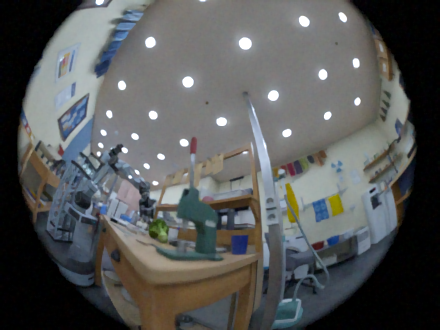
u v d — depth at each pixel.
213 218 0.397
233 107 1.872
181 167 3.335
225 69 1.429
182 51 1.245
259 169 3.116
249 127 2.140
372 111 1.119
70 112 0.915
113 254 0.198
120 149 1.096
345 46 0.604
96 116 2.060
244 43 1.123
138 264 0.120
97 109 1.904
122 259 0.189
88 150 2.946
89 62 0.683
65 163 0.779
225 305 0.275
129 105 1.892
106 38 0.613
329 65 1.005
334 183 1.674
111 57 0.981
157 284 0.103
